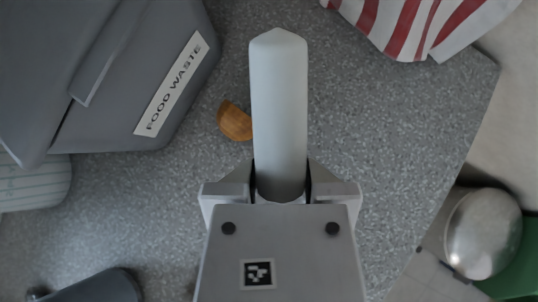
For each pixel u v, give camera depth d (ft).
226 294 0.302
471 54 1.105
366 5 0.925
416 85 1.120
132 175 1.204
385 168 1.109
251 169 0.535
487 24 0.760
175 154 1.191
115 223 1.197
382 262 1.083
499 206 2.307
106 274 1.058
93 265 1.194
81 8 0.489
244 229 0.379
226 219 0.392
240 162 1.163
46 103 0.483
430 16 0.861
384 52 1.030
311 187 0.498
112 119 0.719
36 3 0.508
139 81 0.745
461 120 1.092
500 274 2.482
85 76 0.499
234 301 0.296
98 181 1.219
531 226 2.400
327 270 0.327
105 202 1.208
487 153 2.122
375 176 1.111
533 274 2.027
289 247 0.355
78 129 0.605
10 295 1.240
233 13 1.215
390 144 1.114
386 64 1.138
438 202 1.078
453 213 2.439
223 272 0.326
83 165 1.233
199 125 1.190
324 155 1.135
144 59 0.710
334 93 1.149
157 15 0.650
